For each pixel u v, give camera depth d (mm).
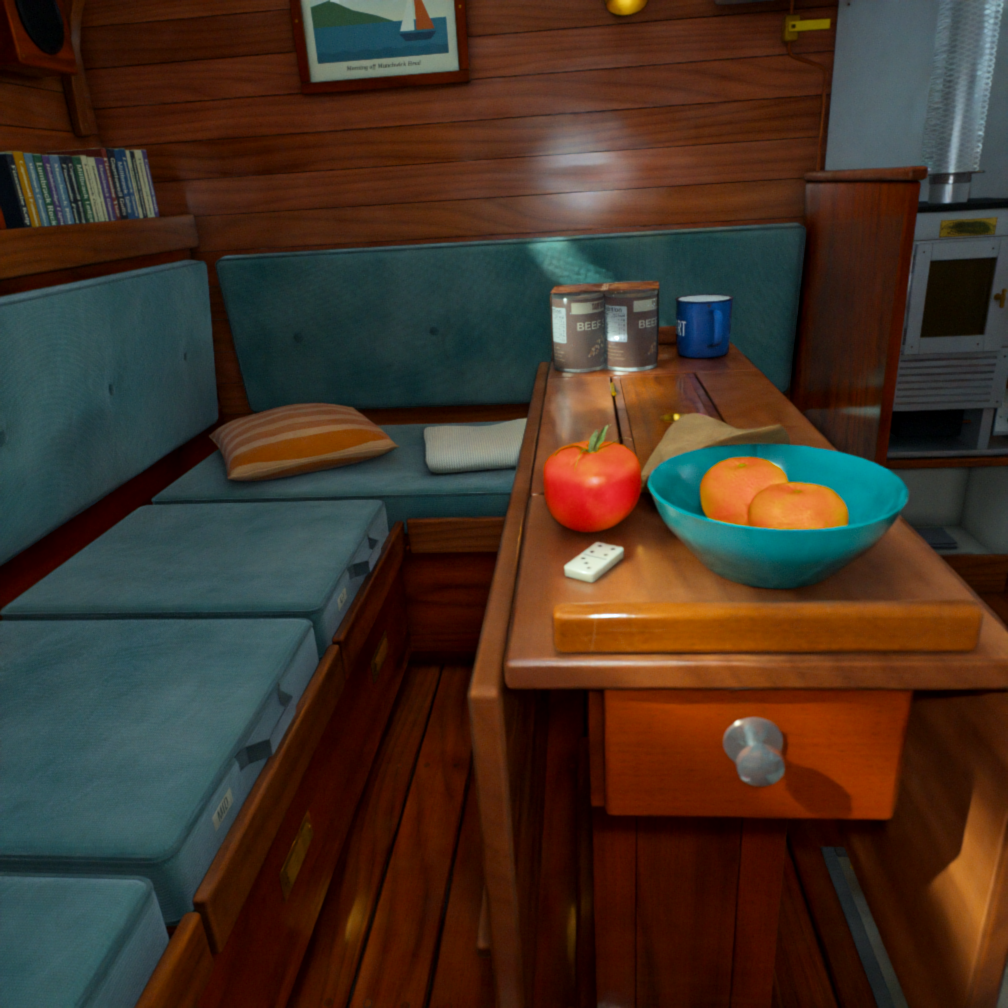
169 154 2011
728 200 1938
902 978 672
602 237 1911
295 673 1090
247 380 2158
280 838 997
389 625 1568
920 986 635
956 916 569
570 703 1653
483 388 2113
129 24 1907
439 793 1430
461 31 1835
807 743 498
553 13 1822
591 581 568
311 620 1202
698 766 512
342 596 1305
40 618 1245
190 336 1930
